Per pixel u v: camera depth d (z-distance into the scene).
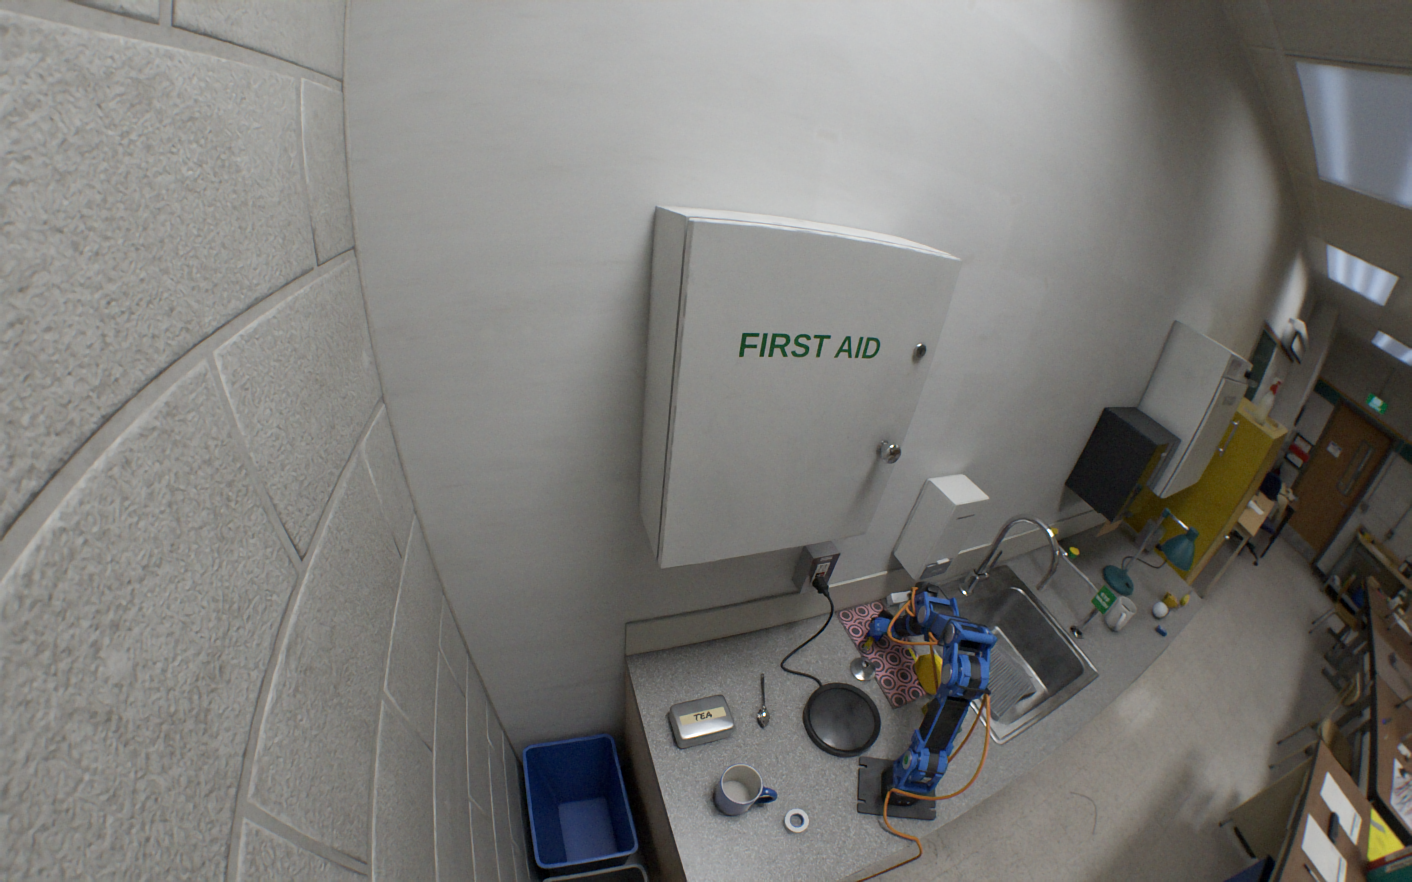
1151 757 1.454
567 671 1.058
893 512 1.037
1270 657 1.758
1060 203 0.655
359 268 0.467
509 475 0.704
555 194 0.494
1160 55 0.451
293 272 0.313
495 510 0.735
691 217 0.432
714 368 0.519
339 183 0.384
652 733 0.902
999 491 1.146
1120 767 1.460
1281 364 1.933
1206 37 0.400
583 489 0.759
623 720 1.289
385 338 0.530
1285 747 1.142
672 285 0.496
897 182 0.580
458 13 0.335
